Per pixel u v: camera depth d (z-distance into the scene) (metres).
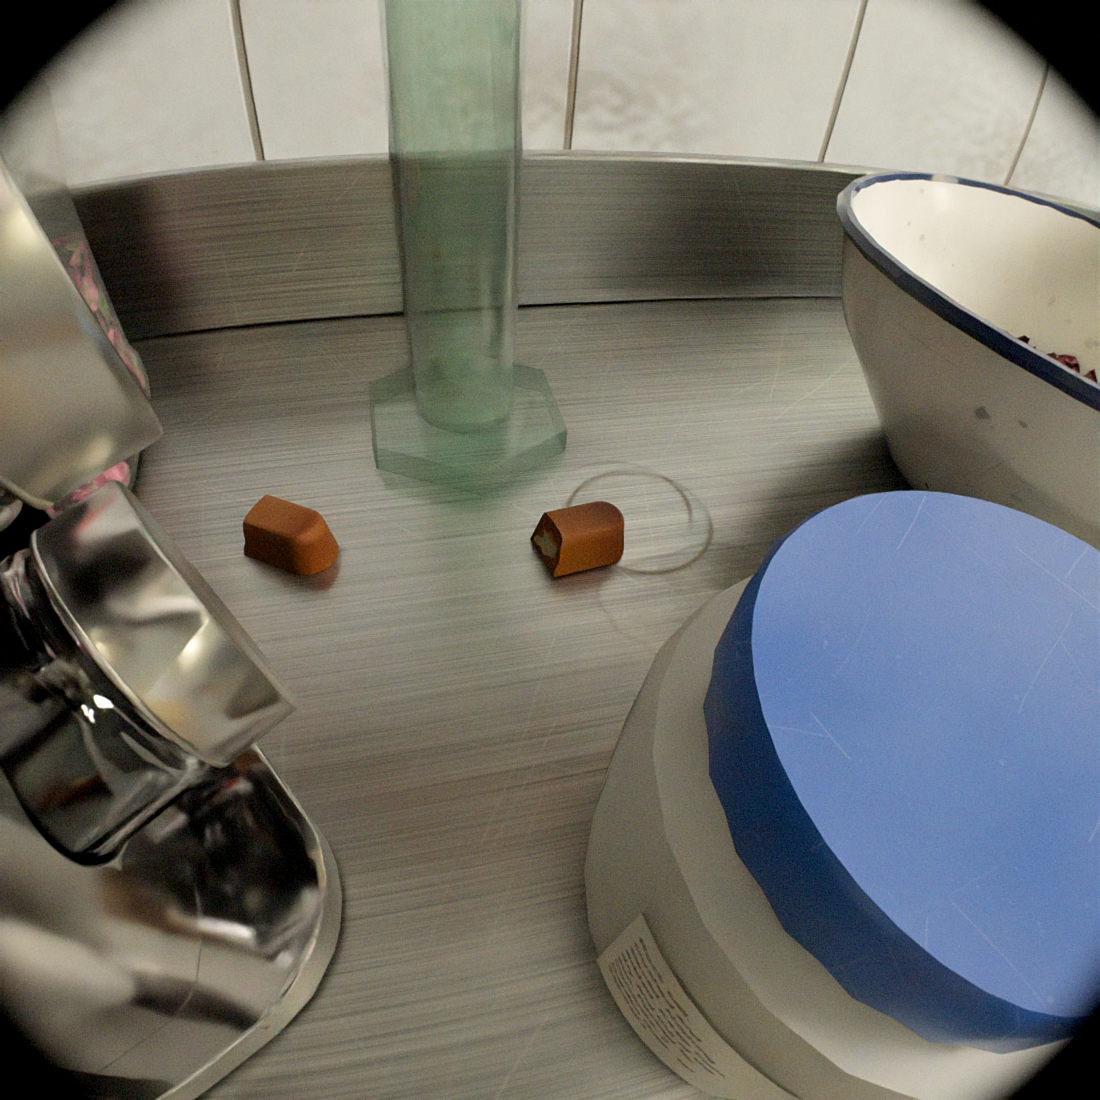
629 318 0.340
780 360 0.320
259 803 0.136
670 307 0.352
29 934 0.067
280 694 0.096
